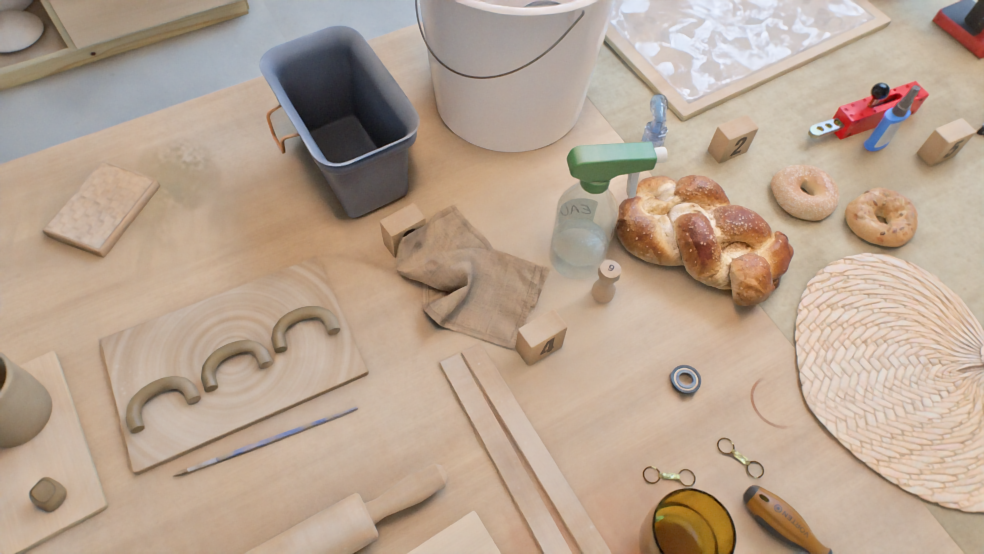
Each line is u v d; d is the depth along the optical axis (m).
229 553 0.723
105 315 0.857
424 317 0.867
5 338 0.838
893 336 0.866
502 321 0.864
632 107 1.053
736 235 0.864
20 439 0.754
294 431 0.785
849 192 0.982
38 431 0.768
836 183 0.989
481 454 0.782
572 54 0.858
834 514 0.759
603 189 0.775
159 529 0.733
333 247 0.915
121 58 2.166
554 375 0.832
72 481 0.747
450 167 0.987
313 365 0.821
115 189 0.936
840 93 1.079
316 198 0.954
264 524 0.738
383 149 0.819
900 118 0.968
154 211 0.935
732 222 0.865
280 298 0.865
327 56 0.934
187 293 0.875
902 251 0.934
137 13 2.031
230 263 0.898
